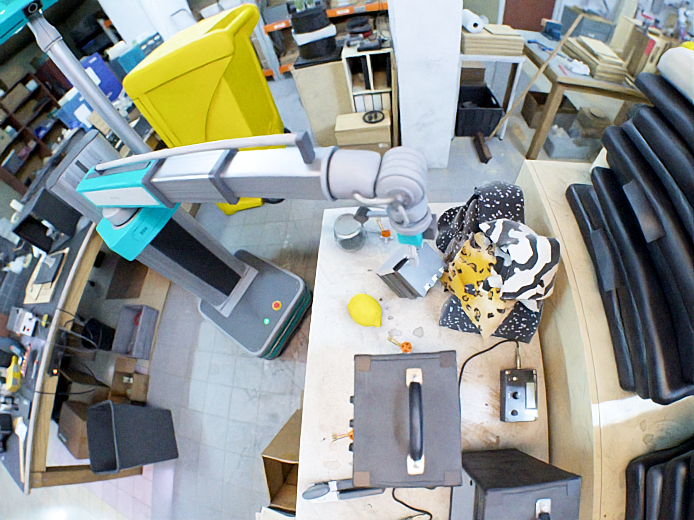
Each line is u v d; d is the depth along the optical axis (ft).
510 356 1.933
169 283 6.249
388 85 5.073
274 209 6.661
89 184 1.633
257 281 4.717
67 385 4.201
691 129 0.622
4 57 4.039
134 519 3.525
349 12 7.711
